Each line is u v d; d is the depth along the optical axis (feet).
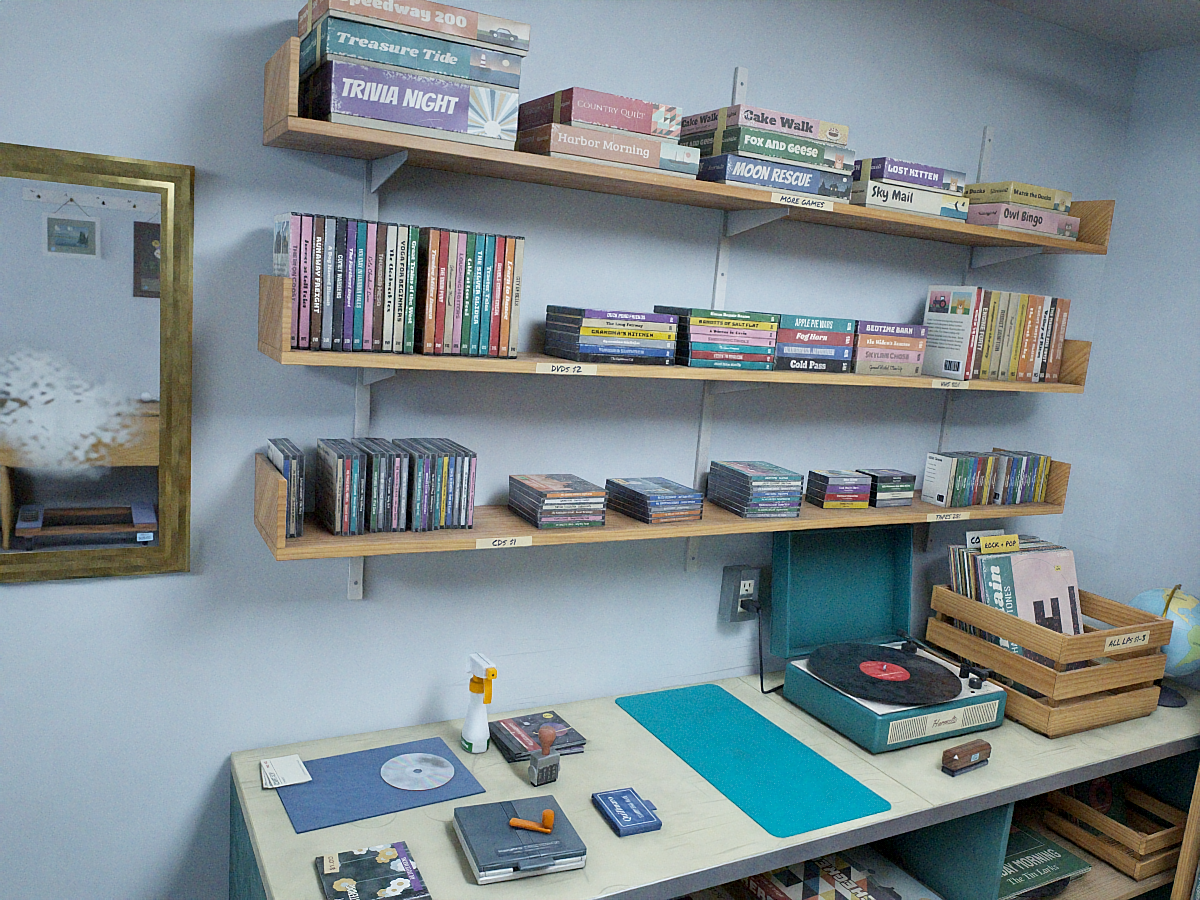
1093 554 8.015
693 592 6.476
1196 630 6.625
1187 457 7.314
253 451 4.919
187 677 4.976
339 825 4.522
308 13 4.343
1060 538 8.290
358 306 4.456
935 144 6.750
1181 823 7.036
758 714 6.137
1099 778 7.309
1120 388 7.791
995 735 6.124
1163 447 7.479
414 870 4.171
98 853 4.928
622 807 4.811
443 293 4.622
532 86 5.258
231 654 5.063
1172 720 6.593
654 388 6.014
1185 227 7.308
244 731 5.176
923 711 5.812
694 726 5.887
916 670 6.274
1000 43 6.866
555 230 5.488
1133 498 7.701
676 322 5.291
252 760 5.050
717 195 5.165
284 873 4.125
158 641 4.872
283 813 4.581
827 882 5.542
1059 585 6.991
